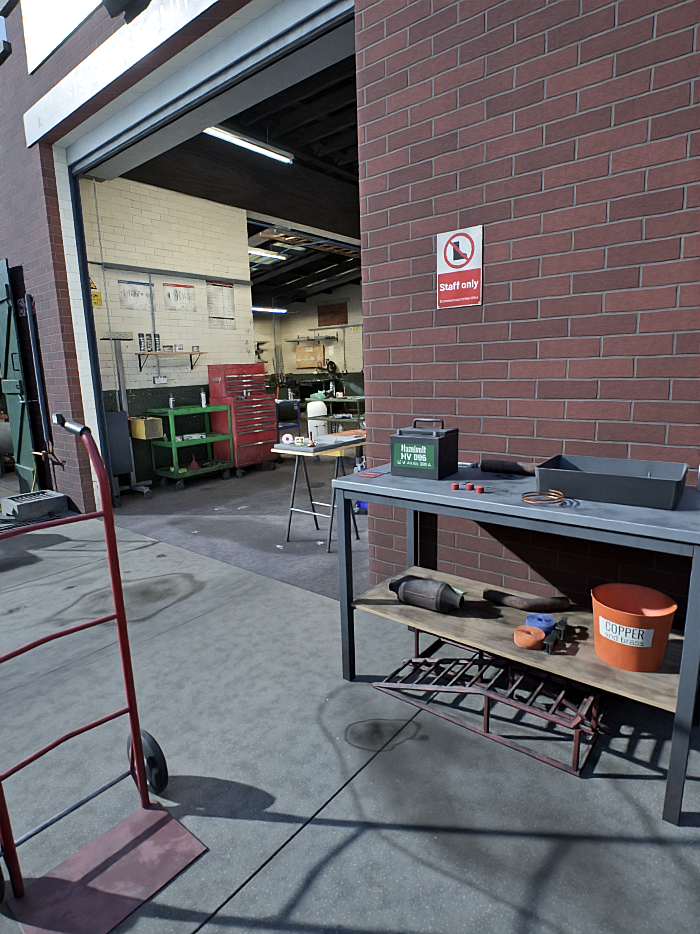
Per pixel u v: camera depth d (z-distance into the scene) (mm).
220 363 6448
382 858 1345
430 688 1889
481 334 2094
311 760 1699
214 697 2049
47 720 1933
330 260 11348
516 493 1676
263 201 6514
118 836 1422
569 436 1944
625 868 1286
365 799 1536
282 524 4320
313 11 2579
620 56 1633
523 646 1688
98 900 1245
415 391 2335
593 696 1630
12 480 6575
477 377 2137
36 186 4333
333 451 3637
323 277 11905
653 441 1769
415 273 2234
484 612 1949
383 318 2376
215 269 6252
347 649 2098
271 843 1399
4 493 5839
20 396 5071
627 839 1367
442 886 1264
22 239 4679
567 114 1759
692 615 1290
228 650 2394
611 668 1561
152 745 1529
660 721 1814
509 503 1561
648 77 1597
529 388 2009
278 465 6977
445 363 2218
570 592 2043
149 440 5804
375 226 2319
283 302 14276
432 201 2127
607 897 1217
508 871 1295
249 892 1265
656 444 1765
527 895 1232
